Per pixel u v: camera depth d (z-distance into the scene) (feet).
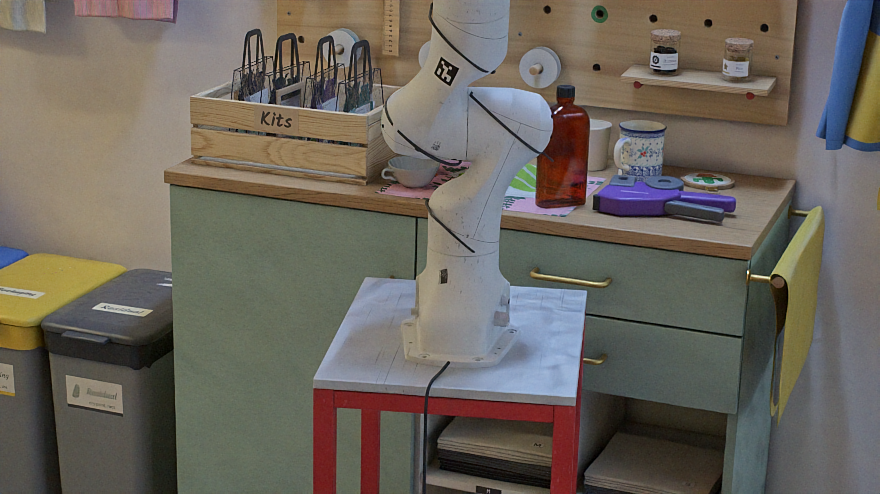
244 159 9.997
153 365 10.732
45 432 11.201
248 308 10.077
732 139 10.194
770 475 10.724
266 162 9.947
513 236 9.301
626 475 9.731
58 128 11.987
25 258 12.005
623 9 10.087
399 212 9.483
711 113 10.069
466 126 7.879
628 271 9.108
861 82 9.565
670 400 9.232
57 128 11.990
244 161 10.106
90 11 11.310
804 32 9.853
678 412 10.757
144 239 11.984
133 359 10.597
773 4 9.749
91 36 11.667
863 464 10.473
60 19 11.721
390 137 7.954
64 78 11.848
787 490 10.711
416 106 7.859
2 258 11.975
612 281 9.159
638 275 9.093
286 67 10.212
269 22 11.127
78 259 12.004
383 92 10.444
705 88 9.704
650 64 9.872
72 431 10.983
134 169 11.848
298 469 10.275
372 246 9.646
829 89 9.893
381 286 9.025
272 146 9.901
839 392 10.398
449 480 9.984
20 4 11.497
